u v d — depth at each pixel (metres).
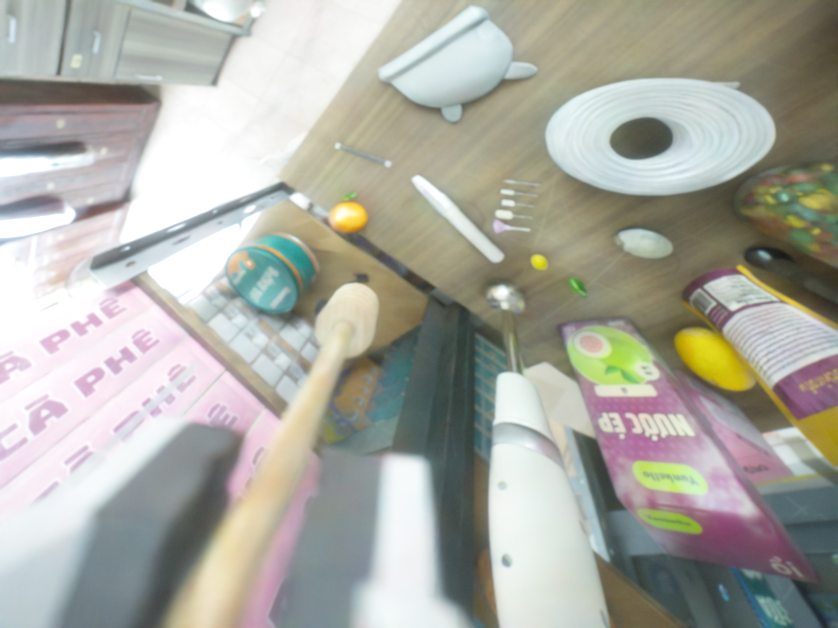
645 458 0.236
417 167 0.432
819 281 0.249
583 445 1.076
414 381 0.341
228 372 0.287
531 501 0.185
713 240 0.312
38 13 0.996
